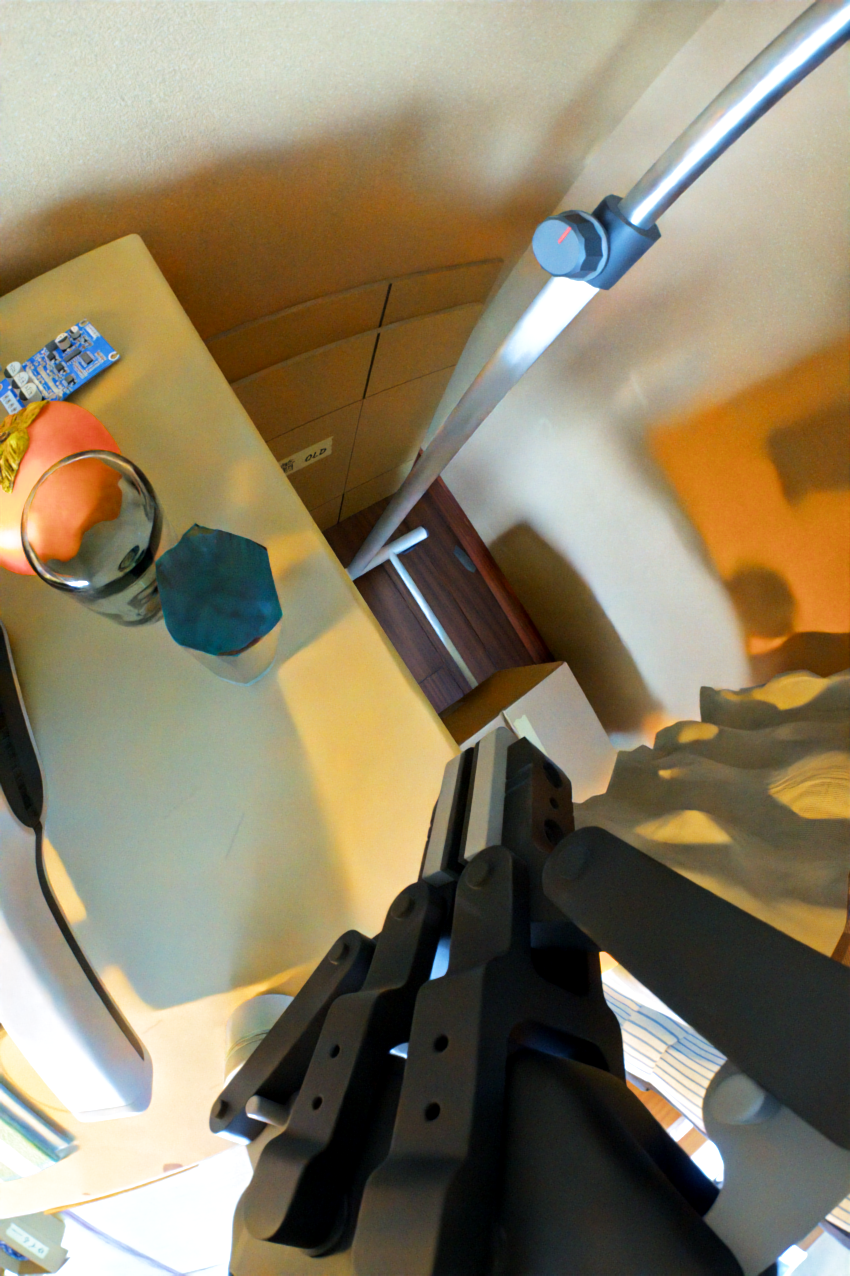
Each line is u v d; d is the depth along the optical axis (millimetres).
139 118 141
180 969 179
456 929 69
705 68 185
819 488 407
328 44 145
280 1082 69
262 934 194
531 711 760
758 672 617
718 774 379
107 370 196
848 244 224
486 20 150
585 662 999
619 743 1048
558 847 66
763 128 200
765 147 215
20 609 176
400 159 285
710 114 106
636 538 699
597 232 183
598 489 708
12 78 64
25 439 125
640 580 741
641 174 333
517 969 55
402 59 175
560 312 262
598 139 323
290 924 198
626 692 931
